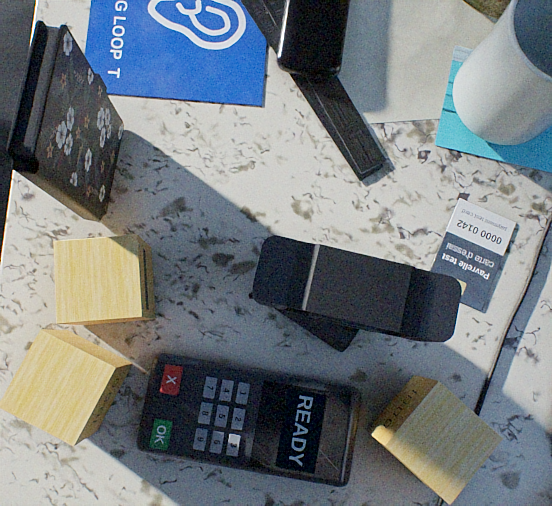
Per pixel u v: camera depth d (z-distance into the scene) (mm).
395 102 521
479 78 459
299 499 472
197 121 513
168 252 496
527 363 494
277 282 372
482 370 492
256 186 507
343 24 516
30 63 339
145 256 465
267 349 488
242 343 488
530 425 487
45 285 489
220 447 449
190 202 503
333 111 515
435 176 514
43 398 414
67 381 416
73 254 429
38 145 334
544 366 494
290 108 518
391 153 515
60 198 406
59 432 411
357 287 369
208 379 456
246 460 450
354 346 491
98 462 471
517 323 498
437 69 527
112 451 473
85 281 427
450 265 502
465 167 516
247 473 474
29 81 338
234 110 516
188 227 500
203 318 490
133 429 476
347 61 525
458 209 509
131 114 512
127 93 514
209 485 471
